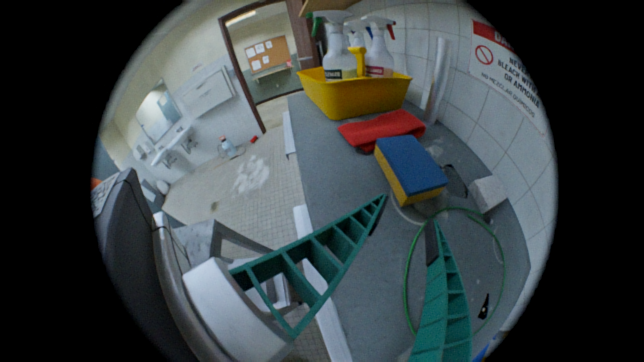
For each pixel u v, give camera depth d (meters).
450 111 0.249
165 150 1.335
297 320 0.689
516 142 0.076
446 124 0.284
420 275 0.121
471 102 0.167
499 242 0.095
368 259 0.147
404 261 0.137
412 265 0.131
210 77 1.045
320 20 0.151
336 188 0.213
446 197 0.172
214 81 1.120
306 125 0.343
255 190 1.440
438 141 0.250
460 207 0.152
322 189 0.215
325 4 0.259
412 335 0.077
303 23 0.604
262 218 1.222
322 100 0.308
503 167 0.132
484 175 0.175
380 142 0.202
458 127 0.245
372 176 0.217
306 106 0.430
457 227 0.141
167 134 1.295
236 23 1.124
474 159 0.204
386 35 0.285
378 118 0.301
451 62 0.153
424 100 0.327
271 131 2.192
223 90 1.284
